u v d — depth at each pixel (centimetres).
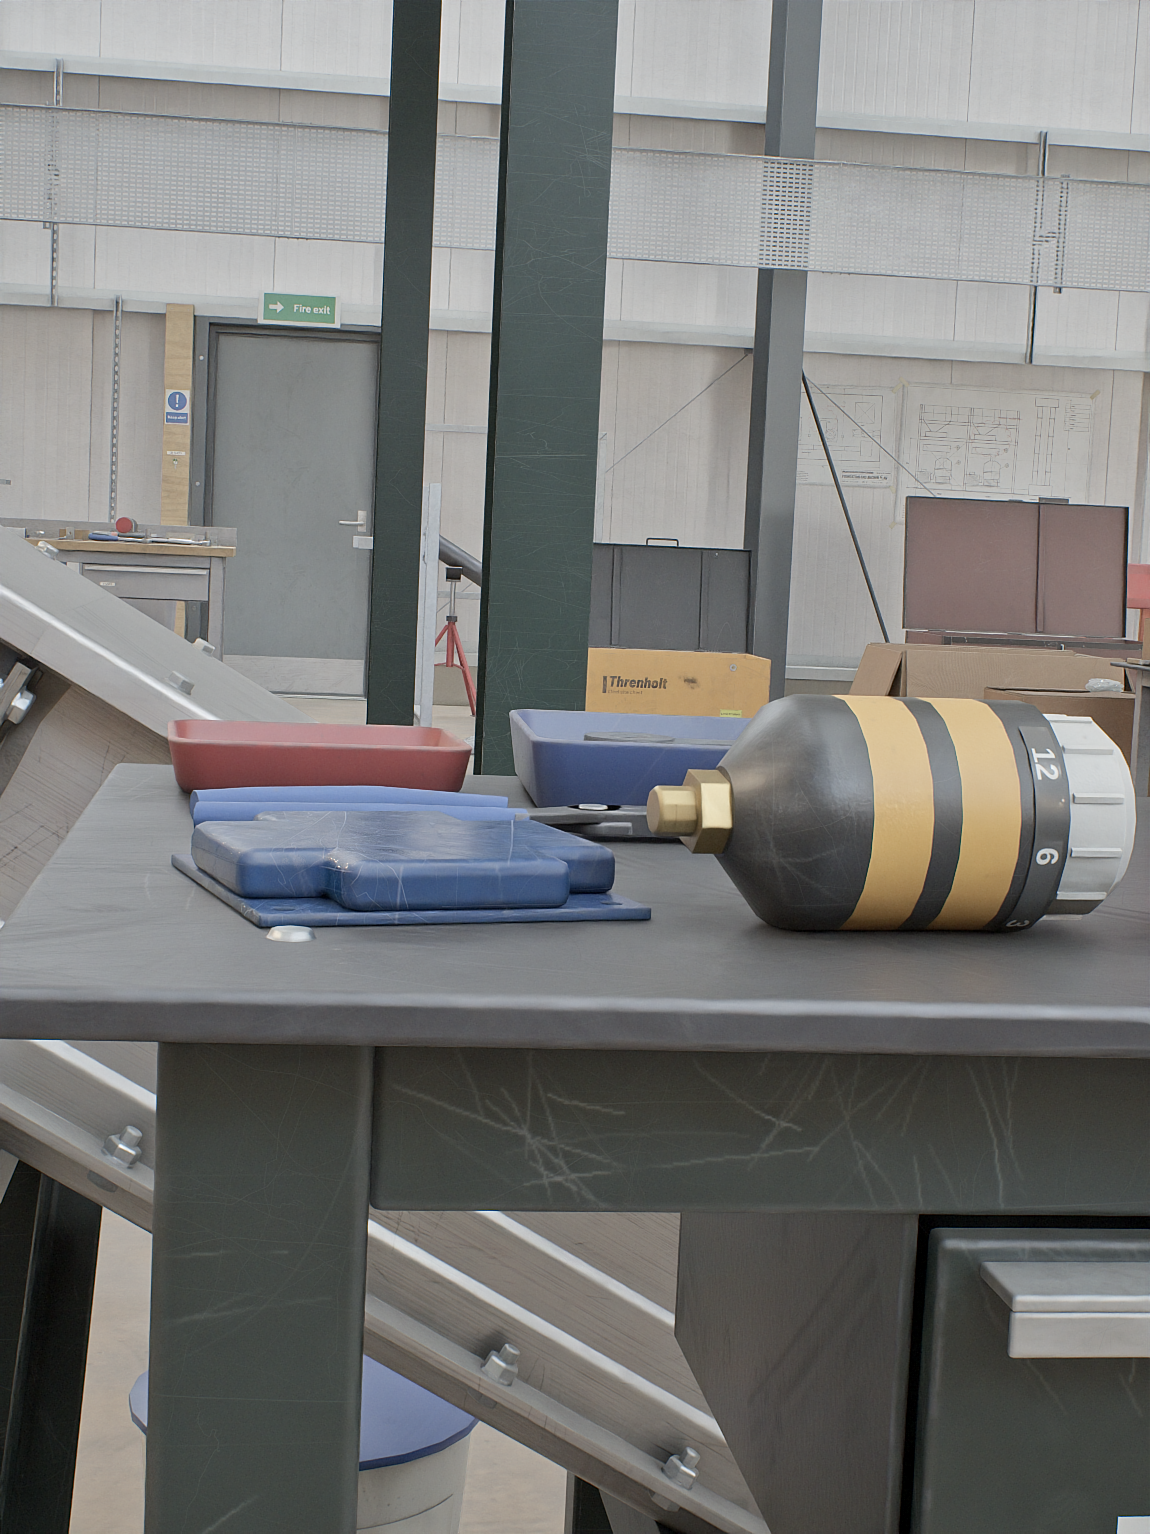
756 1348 71.7
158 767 91.2
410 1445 174.9
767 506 1270.7
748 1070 54.2
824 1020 49.6
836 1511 61.3
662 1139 54.1
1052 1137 55.3
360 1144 52.6
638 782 78.4
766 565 1274.1
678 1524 126.9
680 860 71.1
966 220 1267.7
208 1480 53.0
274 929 54.2
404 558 748.7
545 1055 53.5
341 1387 53.2
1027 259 1274.5
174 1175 52.1
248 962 51.0
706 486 1331.7
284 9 1272.4
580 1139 53.8
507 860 58.0
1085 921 62.6
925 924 58.8
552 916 58.3
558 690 338.1
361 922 56.4
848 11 1313.5
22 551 140.3
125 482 1288.0
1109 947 58.5
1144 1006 50.8
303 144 1216.5
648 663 1104.1
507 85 342.1
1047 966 55.3
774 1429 68.8
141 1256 297.7
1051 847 57.7
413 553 748.9
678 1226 125.4
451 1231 123.3
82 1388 144.3
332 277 1291.1
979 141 1331.4
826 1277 63.2
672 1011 49.1
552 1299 124.4
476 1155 53.5
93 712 118.4
